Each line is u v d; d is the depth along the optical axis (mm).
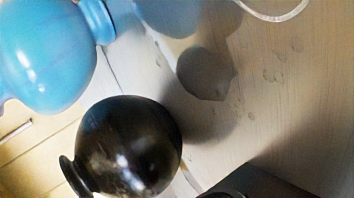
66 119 601
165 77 283
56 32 285
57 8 295
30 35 267
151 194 308
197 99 237
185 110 283
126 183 285
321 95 104
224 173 282
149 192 302
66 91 317
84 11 342
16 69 267
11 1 275
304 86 112
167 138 311
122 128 289
